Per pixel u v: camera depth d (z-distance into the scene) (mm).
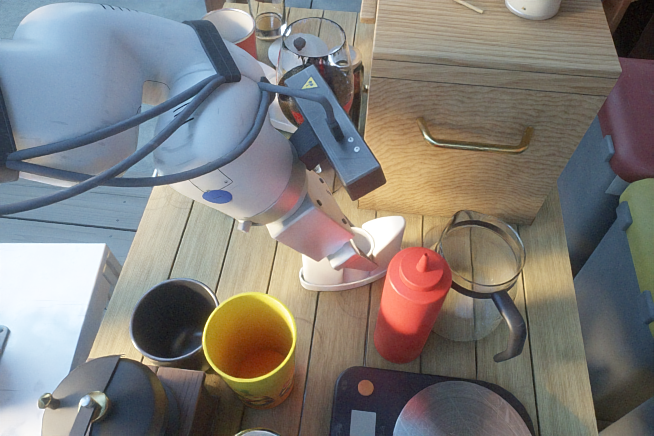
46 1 2175
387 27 486
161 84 379
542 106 496
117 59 327
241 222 408
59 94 297
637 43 1737
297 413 530
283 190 390
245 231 408
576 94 480
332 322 586
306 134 407
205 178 342
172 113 345
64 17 318
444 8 503
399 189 629
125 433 379
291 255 634
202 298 532
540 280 616
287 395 534
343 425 504
